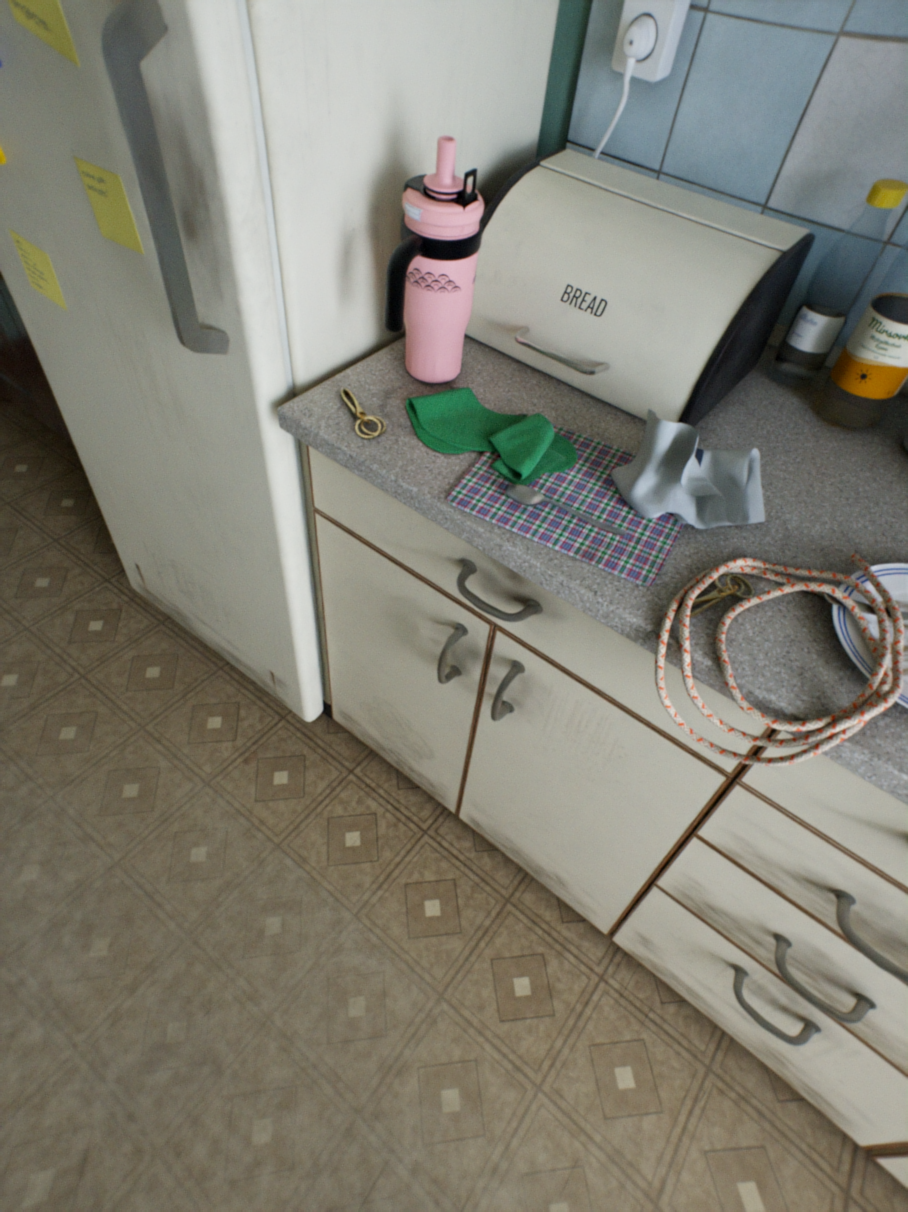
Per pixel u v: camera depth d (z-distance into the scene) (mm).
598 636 793
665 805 900
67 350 1115
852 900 783
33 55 765
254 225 734
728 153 948
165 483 1180
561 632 829
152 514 1294
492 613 816
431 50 807
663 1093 1183
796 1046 1039
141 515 1329
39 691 1557
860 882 764
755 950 963
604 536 753
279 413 858
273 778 1467
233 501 1068
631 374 874
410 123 833
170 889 1317
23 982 1214
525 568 740
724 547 761
